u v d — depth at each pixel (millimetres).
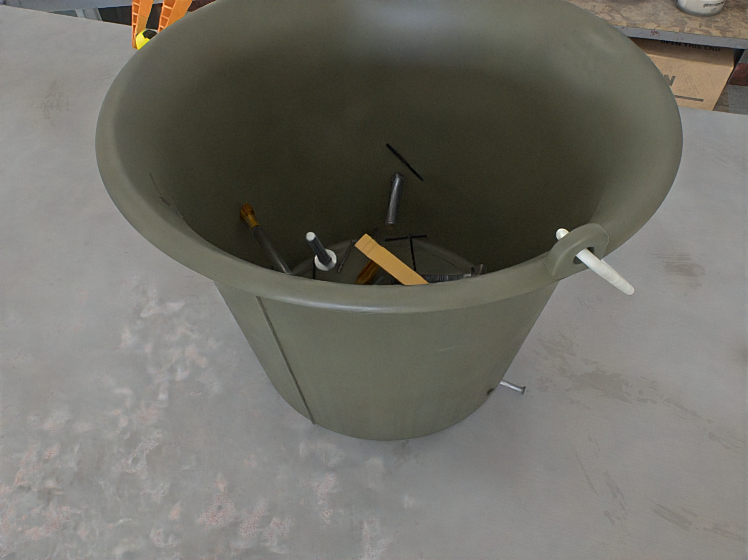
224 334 524
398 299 244
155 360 508
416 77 482
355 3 449
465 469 442
